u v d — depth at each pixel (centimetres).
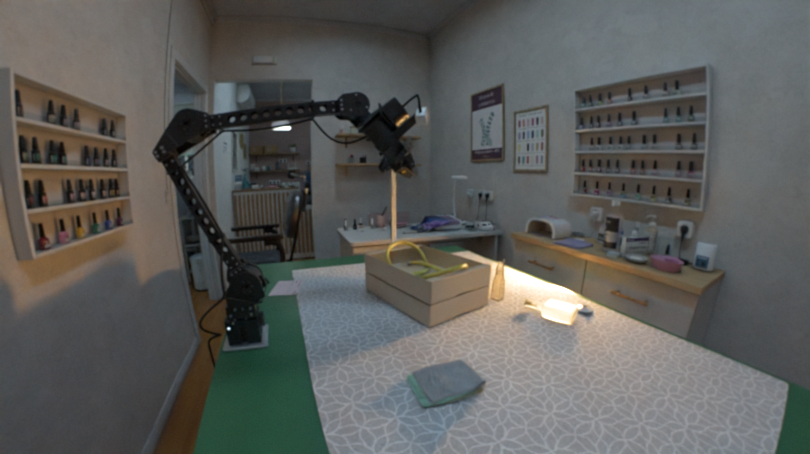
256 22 233.5
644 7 96.0
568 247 125.2
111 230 85.9
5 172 41.6
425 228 210.8
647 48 100.9
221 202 303.7
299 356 63.5
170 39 136.0
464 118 260.3
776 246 65.4
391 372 58.6
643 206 118.6
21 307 45.9
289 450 37.5
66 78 60.2
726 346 81.5
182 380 142.3
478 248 248.8
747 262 75.2
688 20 80.3
